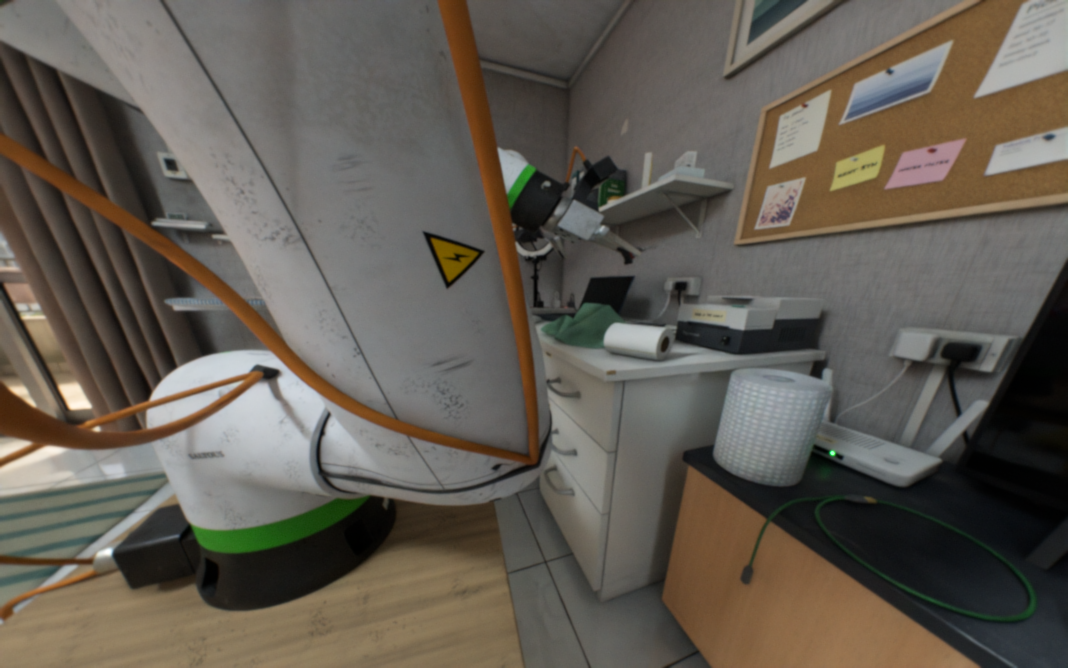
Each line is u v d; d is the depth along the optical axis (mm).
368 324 108
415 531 327
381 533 311
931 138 535
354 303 103
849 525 389
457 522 341
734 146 878
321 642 225
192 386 218
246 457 196
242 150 78
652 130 1174
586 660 606
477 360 131
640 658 611
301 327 111
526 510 1008
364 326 108
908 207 568
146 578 249
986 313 506
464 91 68
